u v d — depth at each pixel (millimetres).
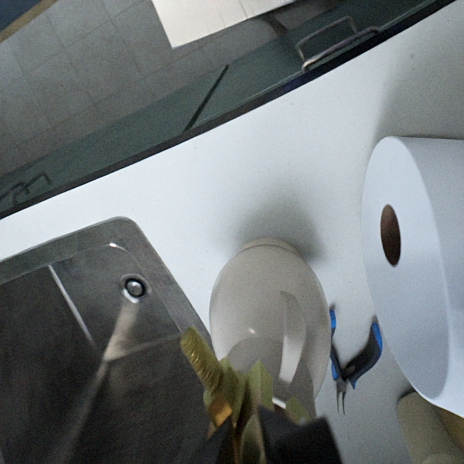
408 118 354
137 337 627
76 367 609
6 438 505
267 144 385
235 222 400
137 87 1394
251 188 393
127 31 1384
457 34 339
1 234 474
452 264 187
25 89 1506
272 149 385
